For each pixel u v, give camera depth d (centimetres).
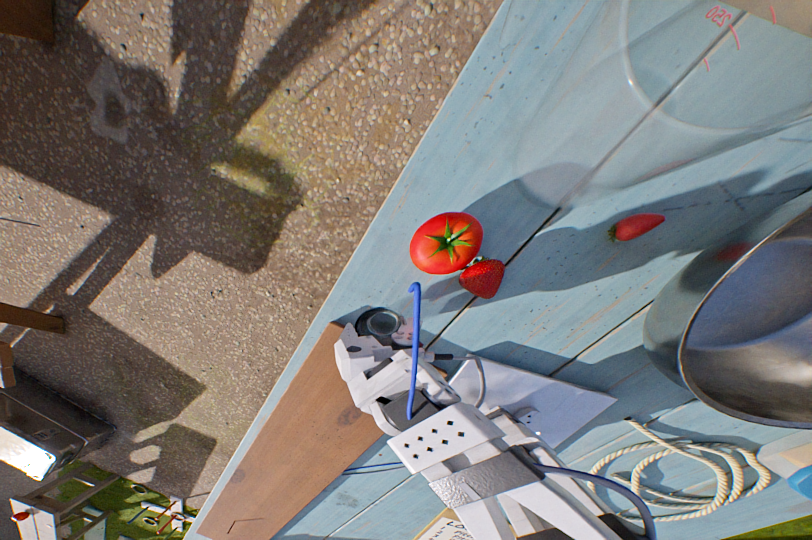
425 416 15.6
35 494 167.6
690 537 39.4
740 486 32.6
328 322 32.2
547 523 17.9
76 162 92.1
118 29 72.7
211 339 120.3
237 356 122.5
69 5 72.0
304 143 78.1
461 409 14.1
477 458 13.8
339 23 65.0
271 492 50.0
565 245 24.2
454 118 21.3
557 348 29.0
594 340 27.9
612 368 29.0
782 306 23.5
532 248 24.8
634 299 25.4
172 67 74.7
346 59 67.9
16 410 141.4
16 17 69.3
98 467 198.8
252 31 68.3
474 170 22.7
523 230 24.2
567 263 24.9
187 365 130.9
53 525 166.7
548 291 26.3
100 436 160.1
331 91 71.4
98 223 101.9
